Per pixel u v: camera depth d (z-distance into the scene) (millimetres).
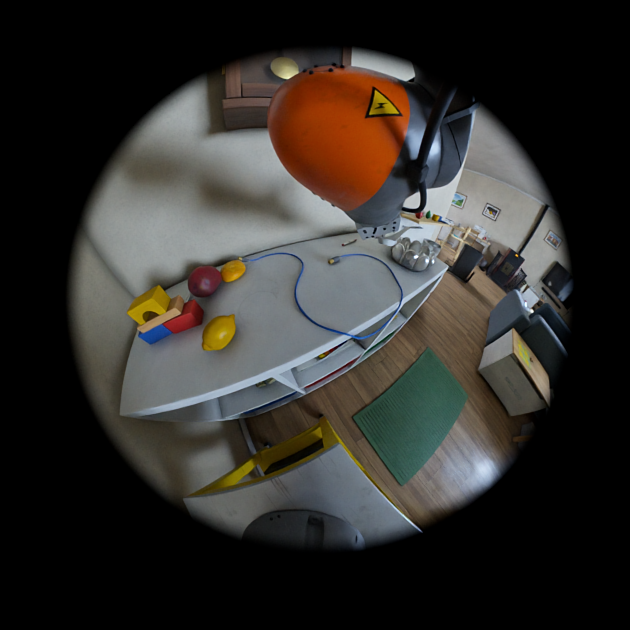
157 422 136
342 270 336
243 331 210
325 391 753
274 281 302
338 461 148
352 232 555
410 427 537
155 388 109
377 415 625
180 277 306
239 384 155
